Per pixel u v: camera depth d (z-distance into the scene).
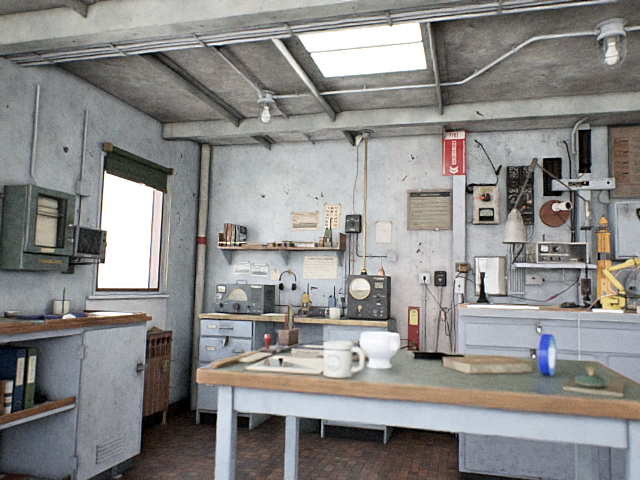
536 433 1.277
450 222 4.138
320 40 2.687
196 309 4.580
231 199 4.689
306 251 4.456
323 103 3.457
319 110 3.751
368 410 1.390
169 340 4.011
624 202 3.673
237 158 4.710
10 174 2.763
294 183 4.541
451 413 1.334
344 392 1.354
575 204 3.923
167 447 3.478
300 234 4.484
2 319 2.514
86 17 2.373
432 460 3.354
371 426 3.697
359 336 3.778
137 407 3.038
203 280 4.626
